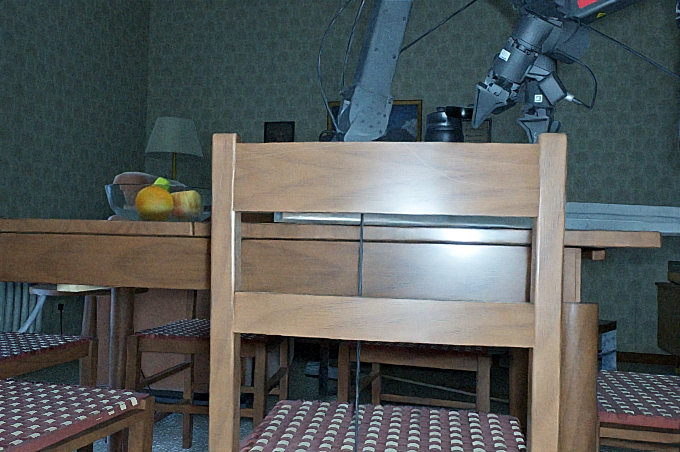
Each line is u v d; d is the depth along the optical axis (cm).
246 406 253.5
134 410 104.9
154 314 251.9
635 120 411.0
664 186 405.8
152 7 484.5
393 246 95.4
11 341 158.5
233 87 468.4
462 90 434.2
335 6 455.2
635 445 137.0
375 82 85.5
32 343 156.1
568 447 88.4
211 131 470.4
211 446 66.7
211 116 470.9
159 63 481.3
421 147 61.5
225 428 66.4
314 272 97.7
